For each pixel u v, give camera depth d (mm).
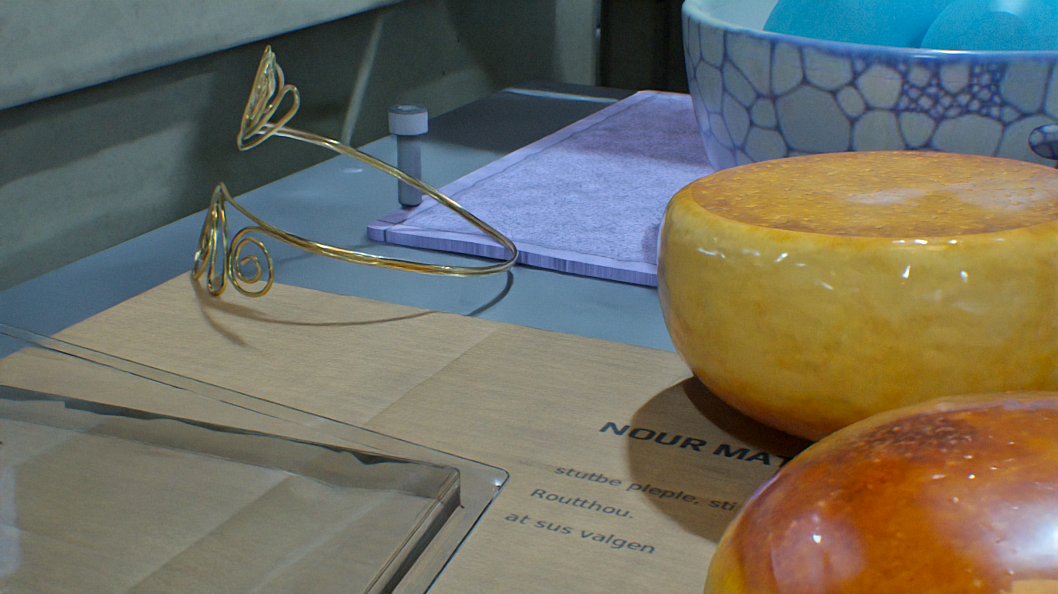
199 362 398
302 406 372
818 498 223
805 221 325
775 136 452
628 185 556
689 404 373
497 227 508
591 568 299
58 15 474
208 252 452
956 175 358
